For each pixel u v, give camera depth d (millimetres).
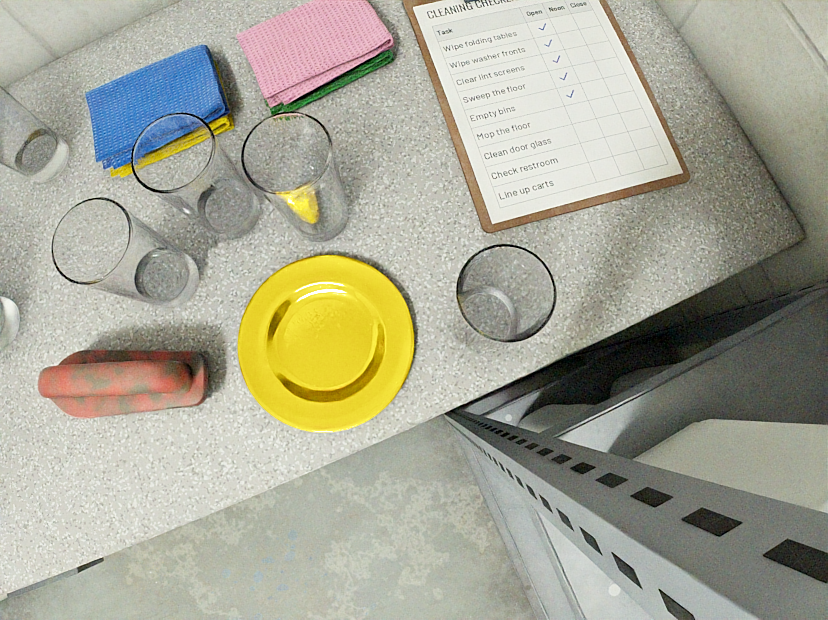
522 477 323
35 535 399
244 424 417
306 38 454
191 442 415
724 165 459
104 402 386
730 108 474
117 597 1210
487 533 1238
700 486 153
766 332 379
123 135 437
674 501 152
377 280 426
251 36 453
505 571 1219
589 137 461
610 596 343
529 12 490
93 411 385
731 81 456
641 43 487
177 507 404
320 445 414
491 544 1232
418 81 479
